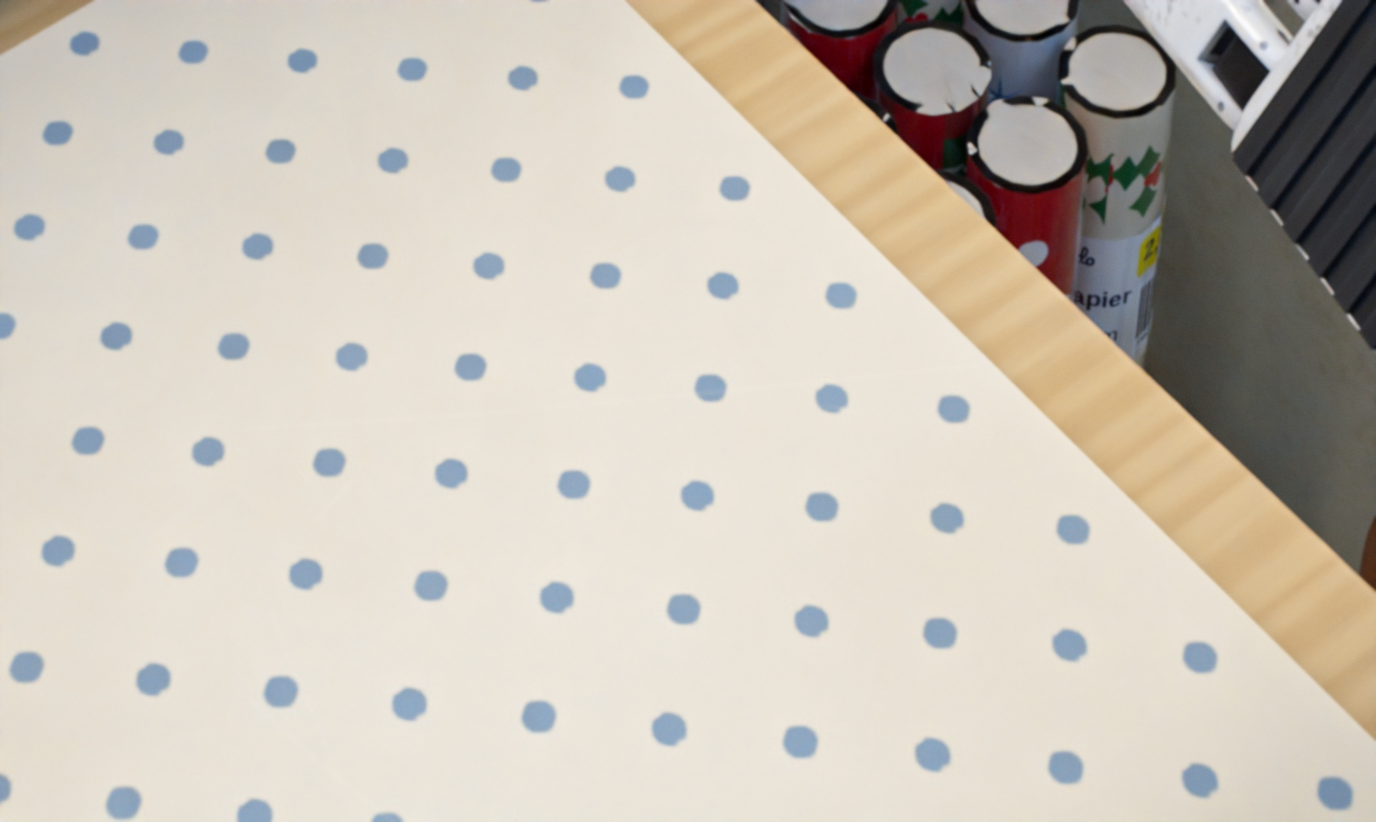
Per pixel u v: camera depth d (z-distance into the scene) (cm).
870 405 78.7
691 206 82.9
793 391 79.0
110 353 80.1
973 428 78.3
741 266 81.6
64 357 80.1
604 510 76.9
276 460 78.0
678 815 71.6
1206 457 78.1
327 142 84.5
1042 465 77.5
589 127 84.7
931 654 74.2
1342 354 131.0
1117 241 116.9
